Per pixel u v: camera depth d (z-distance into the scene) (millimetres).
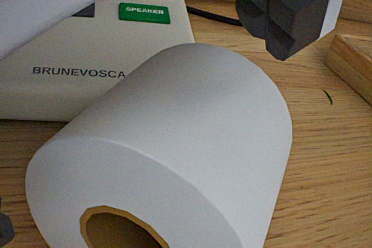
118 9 217
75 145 84
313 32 74
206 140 87
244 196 86
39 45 182
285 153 121
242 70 120
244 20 83
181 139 84
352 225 165
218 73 112
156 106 92
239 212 82
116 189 85
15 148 163
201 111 94
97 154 82
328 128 233
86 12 204
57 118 175
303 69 300
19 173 152
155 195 82
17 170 153
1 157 157
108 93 107
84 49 187
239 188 85
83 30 197
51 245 112
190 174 77
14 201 139
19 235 127
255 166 95
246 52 303
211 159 84
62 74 172
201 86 104
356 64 284
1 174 149
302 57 321
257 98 114
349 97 277
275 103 122
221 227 79
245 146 95
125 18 210
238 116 101
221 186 81
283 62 302
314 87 277
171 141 82
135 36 204
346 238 158
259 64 289
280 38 75
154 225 87
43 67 172
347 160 208
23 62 172
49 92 166
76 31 195
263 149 102
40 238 129
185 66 113
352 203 178
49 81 168
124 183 83
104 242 106
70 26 197
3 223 66
